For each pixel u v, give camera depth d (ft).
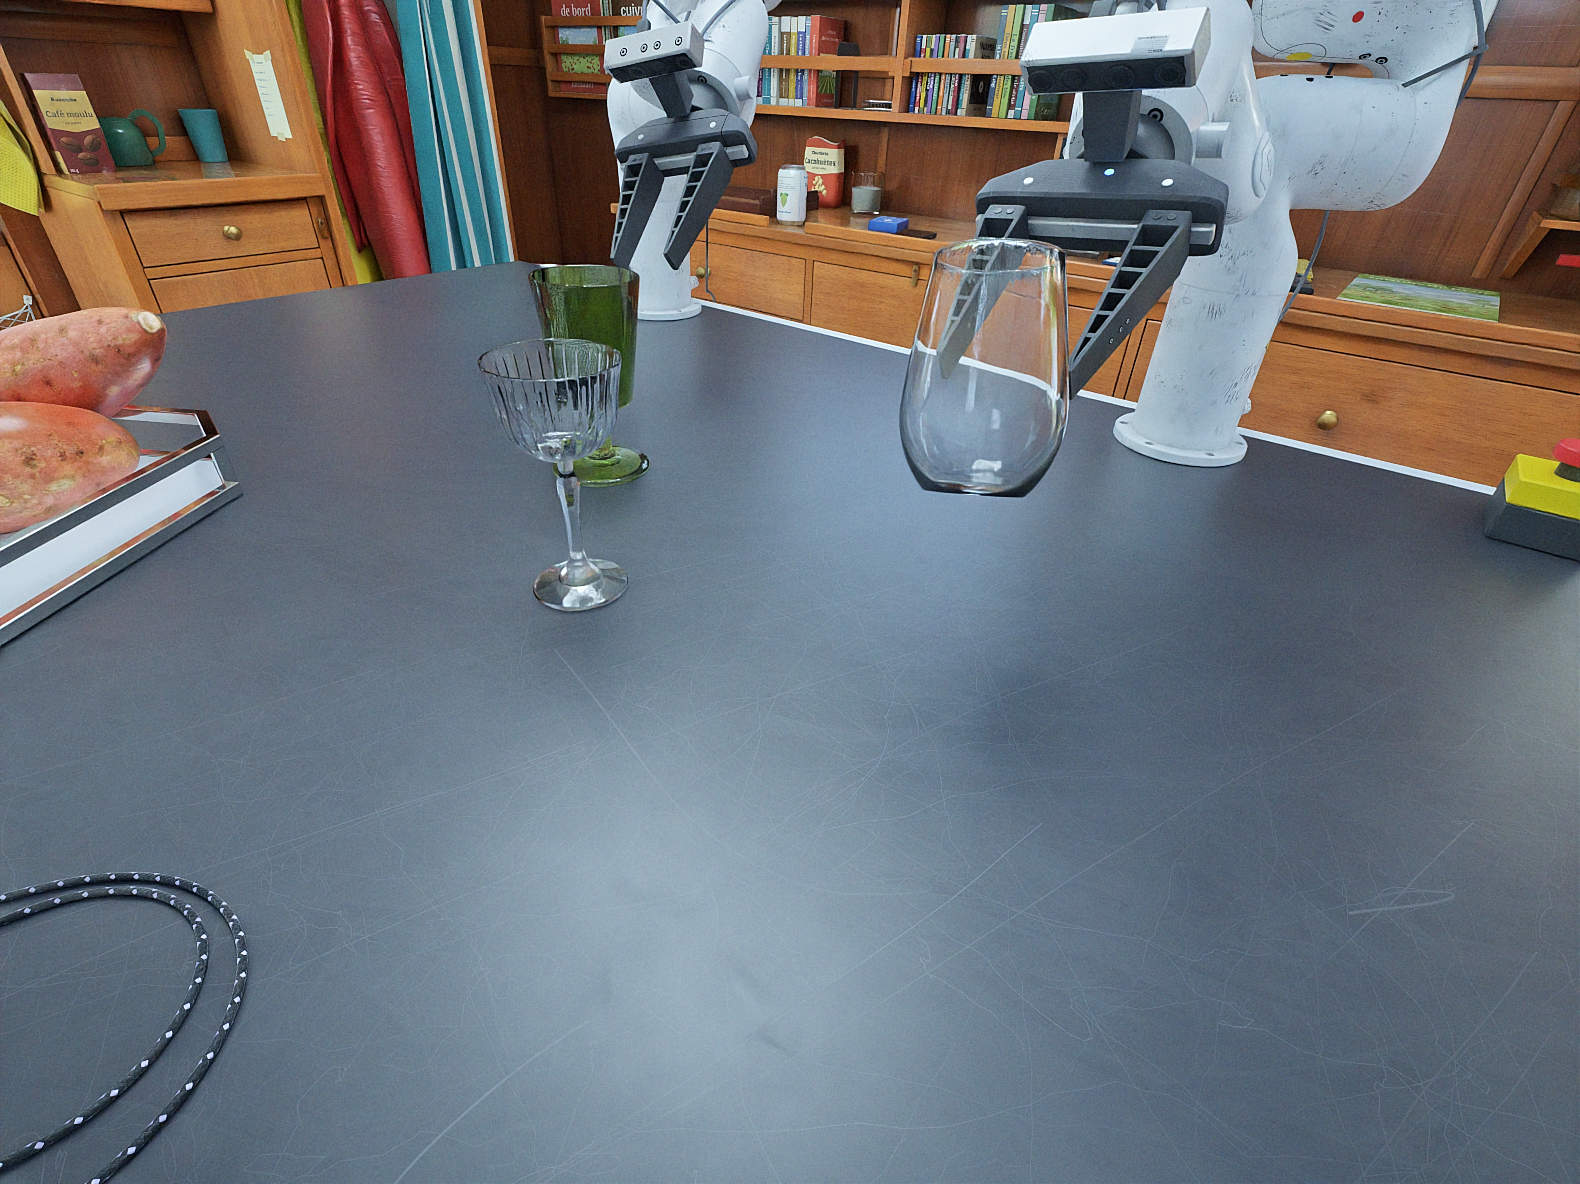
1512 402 3.540
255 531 1.864
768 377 2.995
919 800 1.231
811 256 5.380
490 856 1.114
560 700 1.398
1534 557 1.990
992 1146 0.829
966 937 1.034
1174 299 2.324
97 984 0.939
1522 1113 0.876
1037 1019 0.945
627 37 2.179
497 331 3.396
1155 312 4.253
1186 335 2.297
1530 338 3.386
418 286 4.053
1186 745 1.359
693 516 2.011
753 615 1.645
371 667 1.456
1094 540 1.981
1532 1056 0.929
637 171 2.391
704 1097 0.859
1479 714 1.459
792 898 1.074
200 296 5.221
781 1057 0.897
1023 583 1.793
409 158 6.433
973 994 0.968
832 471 2.280
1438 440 3.760
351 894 1.054
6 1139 0.802
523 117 8.064
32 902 1.027
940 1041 0.919
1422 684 1.529
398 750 1.281
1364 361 3.799
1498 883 1.138
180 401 2.559
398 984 0.953
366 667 1.455
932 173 6.110
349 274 5.873
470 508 2.003
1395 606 1.768
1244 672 1.541
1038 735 1.367
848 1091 0.869
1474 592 1.833
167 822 1.143
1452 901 1.109
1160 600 1.753
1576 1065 0.922
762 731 1.350
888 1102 0.861
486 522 1.944
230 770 1.231
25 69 5.147
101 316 1.804
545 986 0.957
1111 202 1.429
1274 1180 0.812
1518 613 1.762
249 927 1.008
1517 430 3.572
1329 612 1.736
